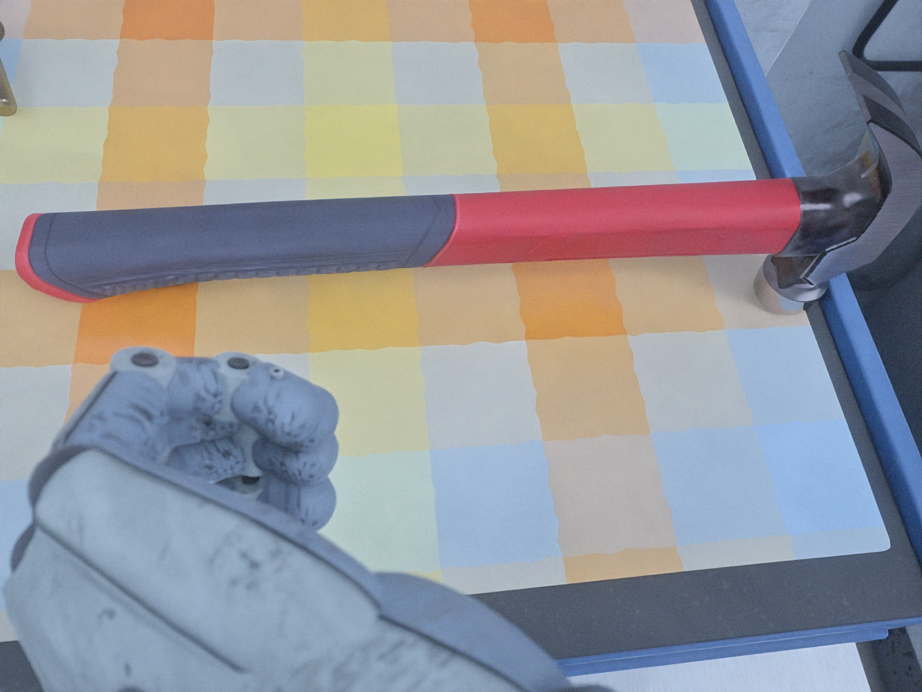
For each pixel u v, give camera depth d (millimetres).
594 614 271
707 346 329
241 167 348
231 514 95
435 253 282
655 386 317
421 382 306
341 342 311
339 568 91
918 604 285
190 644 90
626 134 384
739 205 274
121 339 301
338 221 274
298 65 382
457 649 85
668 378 319
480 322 322
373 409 298
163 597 90
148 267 278
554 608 270
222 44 383
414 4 413
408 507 281
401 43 397
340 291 322
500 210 274
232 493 101
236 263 279
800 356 331
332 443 164
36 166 336
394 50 394
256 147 354
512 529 282
